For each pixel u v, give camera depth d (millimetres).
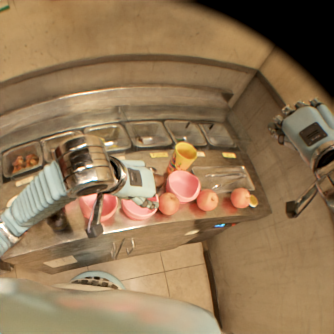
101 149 176
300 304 538
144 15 179
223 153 550
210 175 555
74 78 415
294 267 545
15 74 351
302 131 112
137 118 575
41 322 80
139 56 325
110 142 677
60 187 220
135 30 231
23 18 170
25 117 543
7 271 1340
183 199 537
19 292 111
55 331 76
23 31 208
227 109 459
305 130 108
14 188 632
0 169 634
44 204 255
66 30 228
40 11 160
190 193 567
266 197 541
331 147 78
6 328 76
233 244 974
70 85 445
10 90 410
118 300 116
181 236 871
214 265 1266
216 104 467
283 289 636
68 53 309
